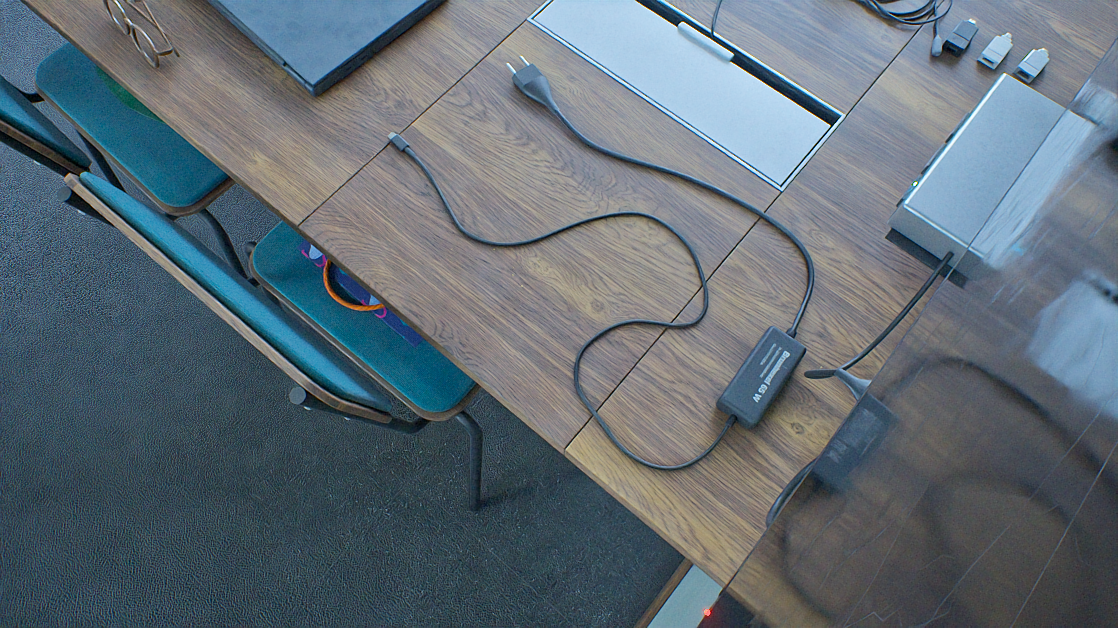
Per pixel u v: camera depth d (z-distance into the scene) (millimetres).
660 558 1424
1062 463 170
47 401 1518
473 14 956
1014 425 212
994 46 935
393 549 1423
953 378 311
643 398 773
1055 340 231
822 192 867
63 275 1621
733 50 944
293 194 855
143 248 757
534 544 1430
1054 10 973
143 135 1212
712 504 734
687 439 758
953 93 922
